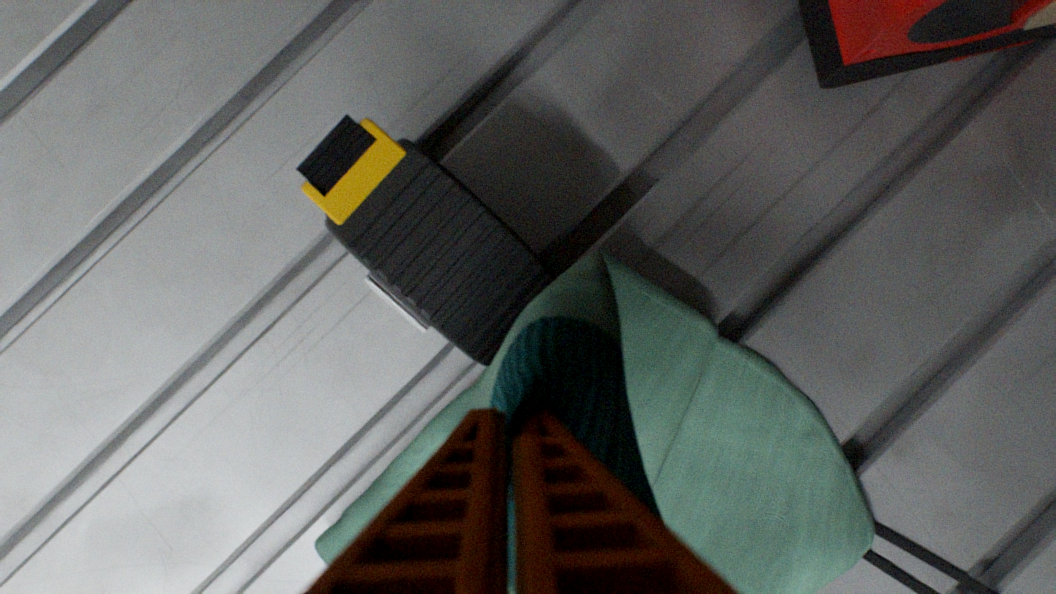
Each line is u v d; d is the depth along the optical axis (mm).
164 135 250
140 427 257
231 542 243
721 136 247
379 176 191
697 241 245
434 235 185
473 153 248
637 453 134
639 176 259
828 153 246
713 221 245
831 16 226
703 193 246
